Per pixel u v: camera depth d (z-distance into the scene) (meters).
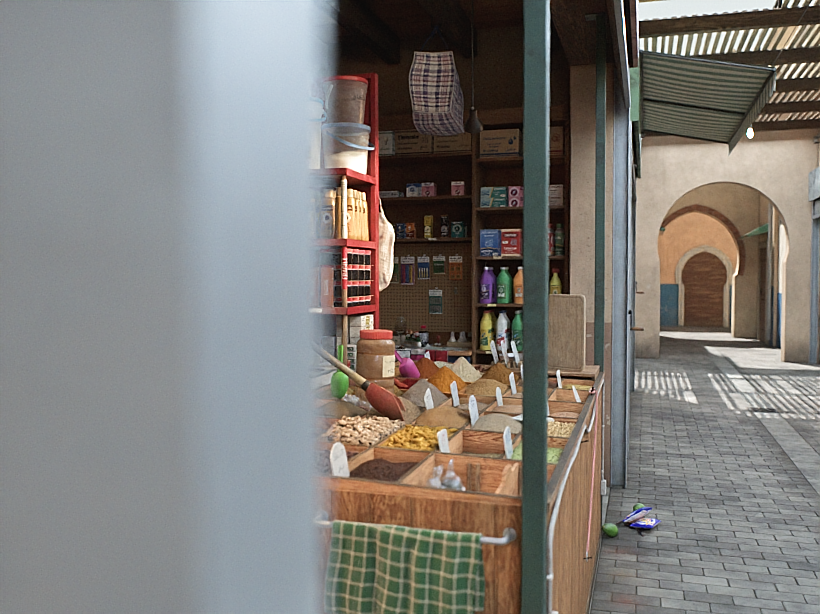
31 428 0.190
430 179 5.752
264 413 0.206
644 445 6.193
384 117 5.456
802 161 11.832
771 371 10.912
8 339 0.191
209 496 0.180
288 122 0.218
